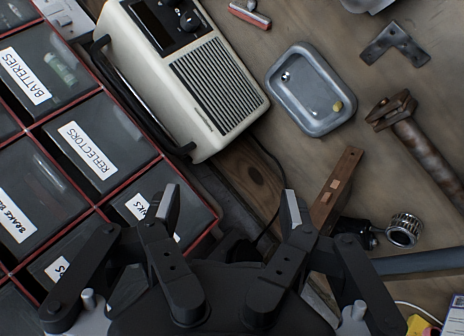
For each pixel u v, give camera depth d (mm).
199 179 629
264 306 126
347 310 146
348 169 525
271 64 545
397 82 446
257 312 124
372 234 617
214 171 650
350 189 583
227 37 565
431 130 456
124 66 517
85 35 573
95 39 521
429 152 449
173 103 499
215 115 507
